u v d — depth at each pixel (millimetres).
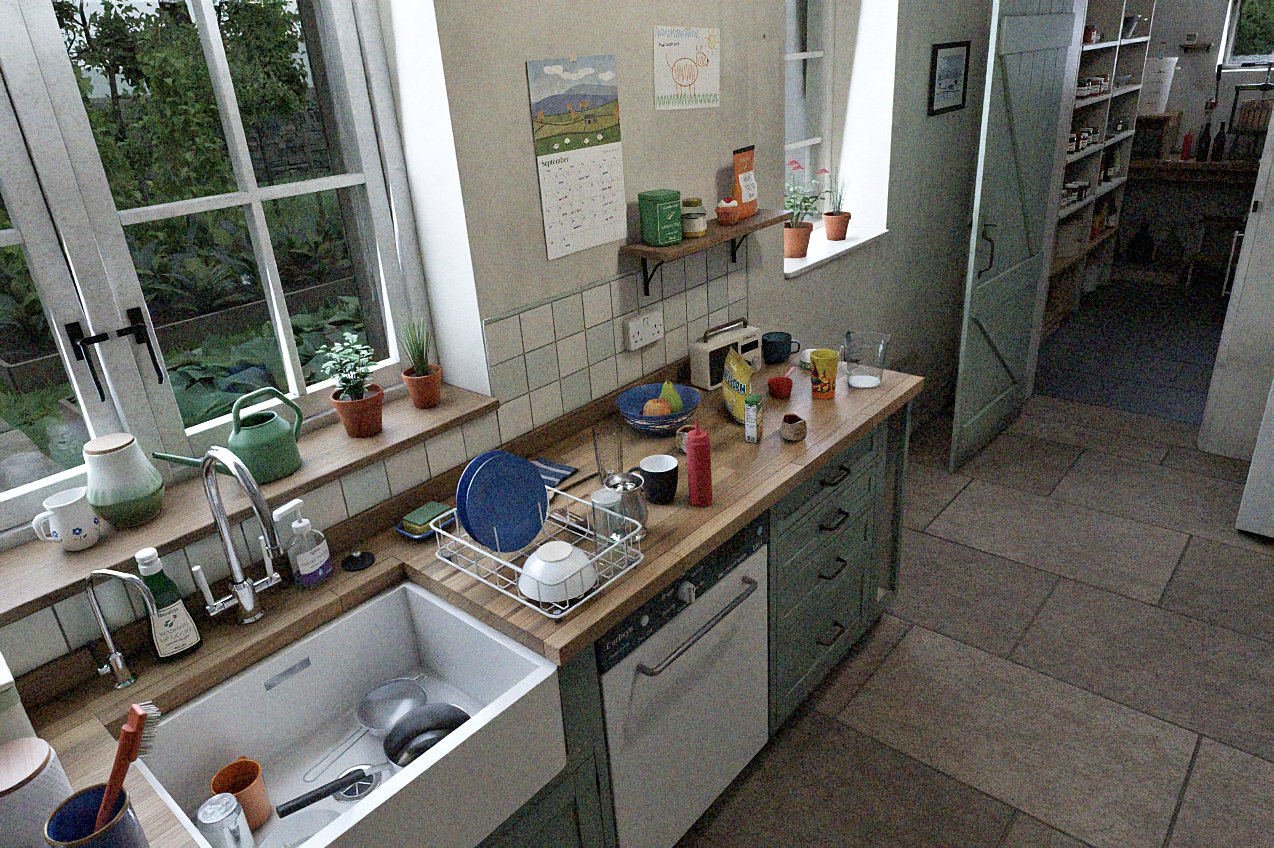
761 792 2249
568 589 1541
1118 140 5550
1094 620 2804
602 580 1630
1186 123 6142
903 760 2317
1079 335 5340
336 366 1821
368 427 1851
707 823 2171
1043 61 3439
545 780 1516
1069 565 3094
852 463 2307
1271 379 3565
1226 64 6023
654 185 2324
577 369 2240
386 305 2021
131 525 1553
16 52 1363
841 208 3335
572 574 1492
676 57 2274
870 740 2390
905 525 3419
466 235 1887
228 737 1501
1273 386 2897
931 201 3783
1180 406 4280
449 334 2069
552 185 2034
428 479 1939
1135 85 5636
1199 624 2751
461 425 1982
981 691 2538
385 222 1956
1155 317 5561
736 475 1991
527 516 1735
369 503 1830
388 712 1669
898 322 3797
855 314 3449
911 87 3383
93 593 1370
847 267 3304
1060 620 2815
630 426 2291
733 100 2510
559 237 2089
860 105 3385
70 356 1529
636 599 1595
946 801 2185
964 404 3681
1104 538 3240
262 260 1770
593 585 1616
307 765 1566
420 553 1764
